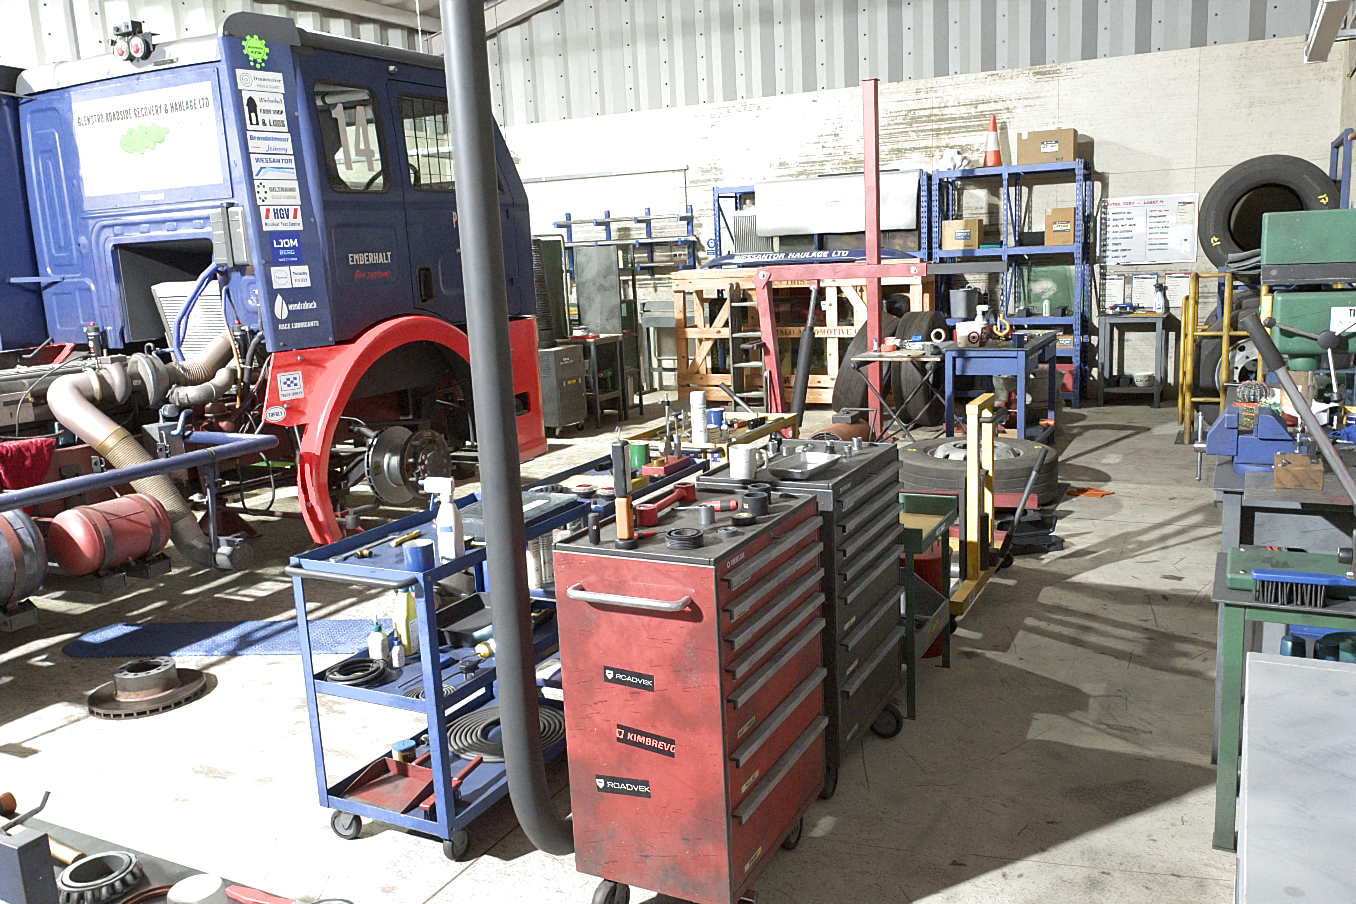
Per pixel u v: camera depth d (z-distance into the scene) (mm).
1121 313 10237
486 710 3729
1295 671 896
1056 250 10020
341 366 5386
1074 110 10327
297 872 3065
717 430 4598
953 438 7313
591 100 12793
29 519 4332
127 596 5756
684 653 2453
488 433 2629
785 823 2822
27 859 1017
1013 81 10526
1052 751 3554
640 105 12424
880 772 3471
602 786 2633
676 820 2551
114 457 4970
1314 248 2668
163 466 4536
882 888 2854
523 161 13234
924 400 9240
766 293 6239
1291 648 3024
